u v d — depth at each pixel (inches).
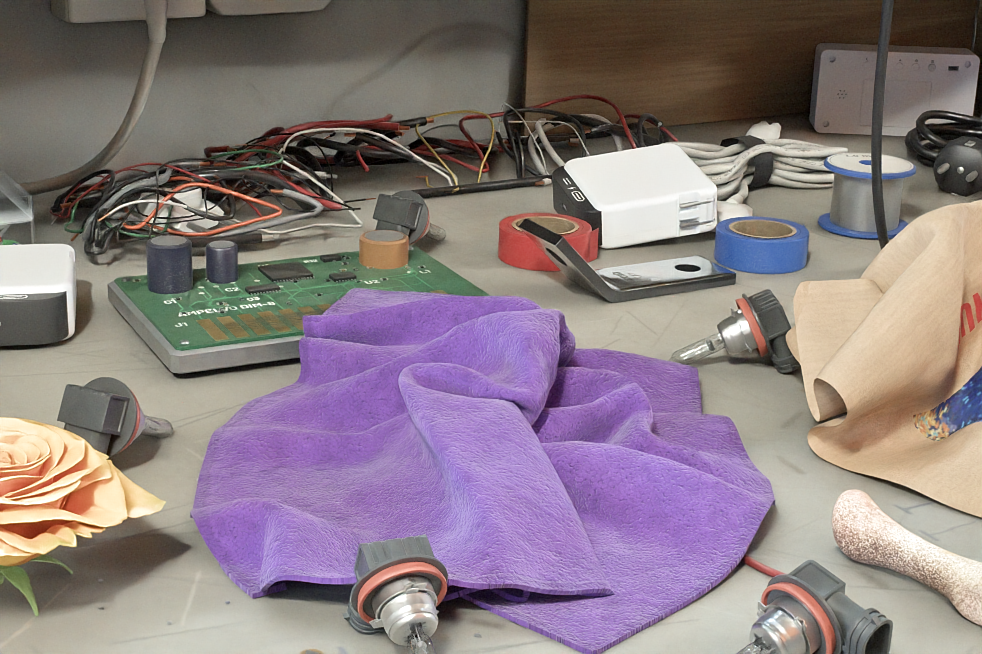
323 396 28.02
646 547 24.19
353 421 27.83
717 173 42.12
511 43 47.53
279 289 32.93
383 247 34.36
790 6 51.55
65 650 21.26
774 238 37.17
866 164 40.56
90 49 41.68
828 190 44.12
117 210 36.16
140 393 29.42
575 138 47.59
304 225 39.57
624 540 24.41
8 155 41.48
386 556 21.11
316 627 21.99
